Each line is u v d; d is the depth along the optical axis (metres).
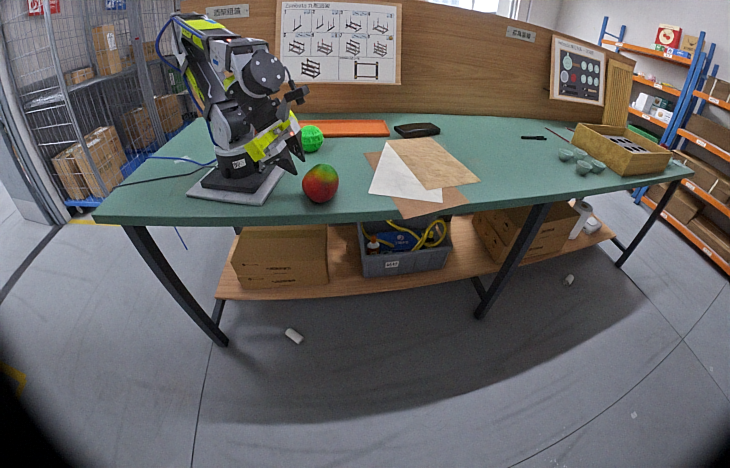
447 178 0.625
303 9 0.776
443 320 1.038
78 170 1.090
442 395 0.747
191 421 0.517
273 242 0.950
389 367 0.840
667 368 0.665
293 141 0.481
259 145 0.362
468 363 0.860
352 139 0.792
